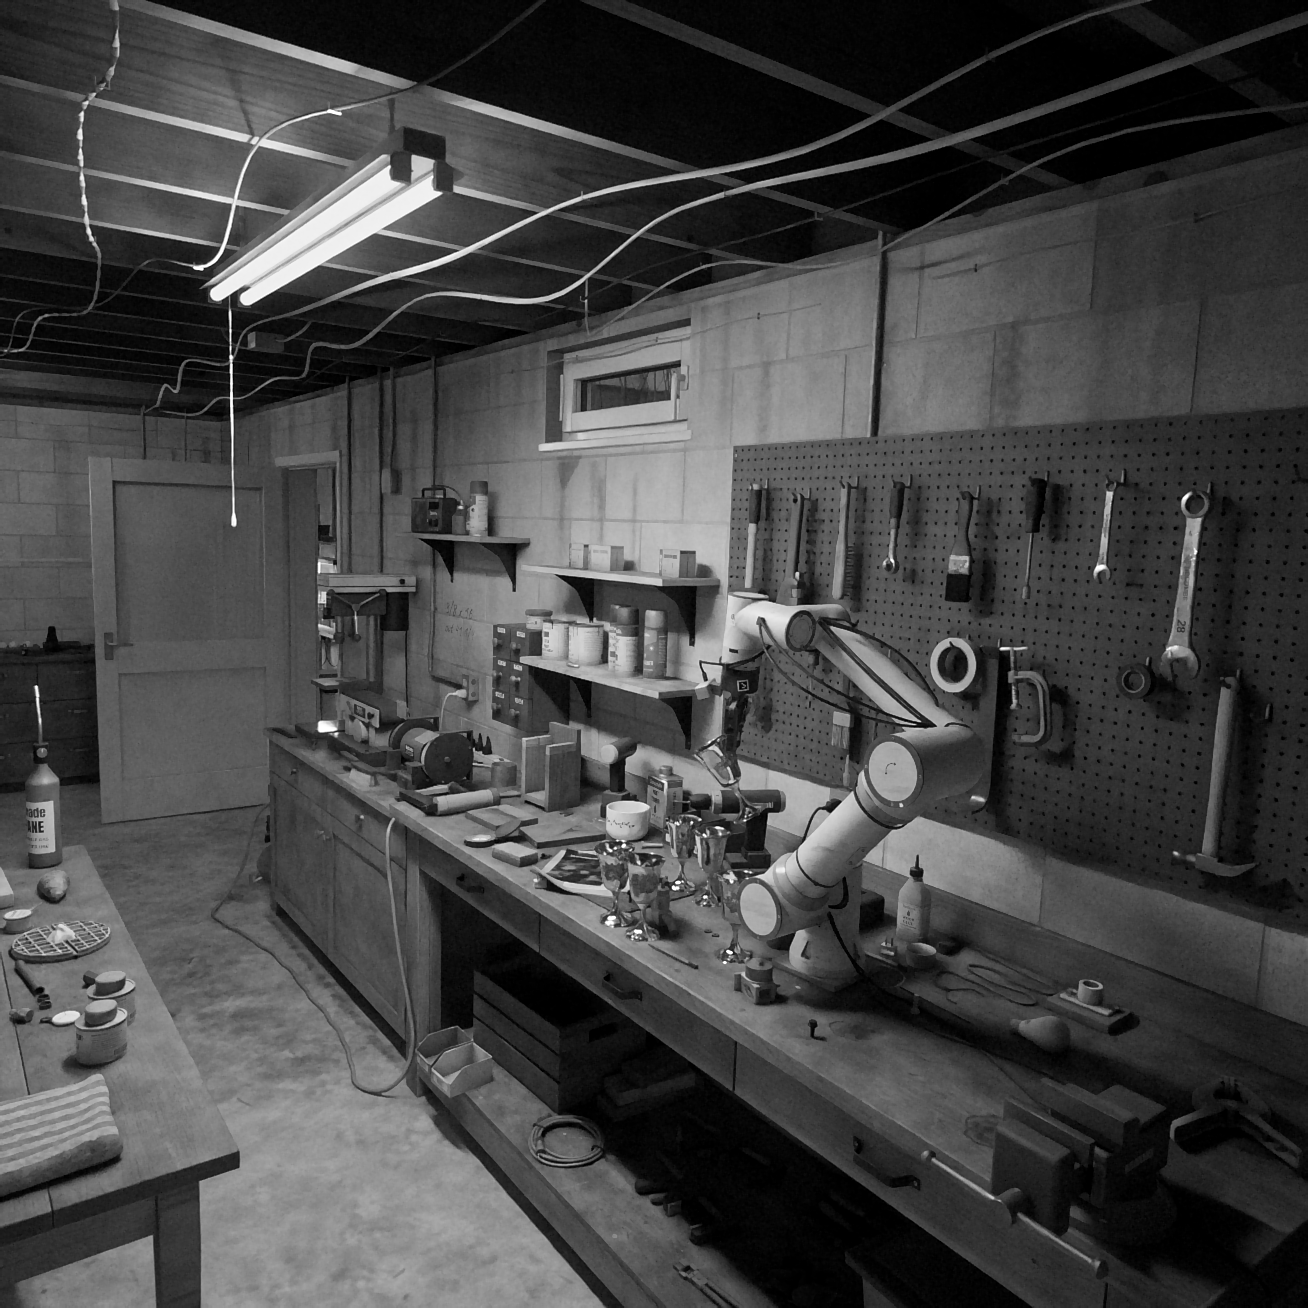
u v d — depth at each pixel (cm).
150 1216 142.3
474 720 404.5
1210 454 168.9
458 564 409.2
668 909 219.1
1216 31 136.9
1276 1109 154.8
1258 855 165.7
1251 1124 148.4
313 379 506.5
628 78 176.7
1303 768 159.7
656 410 304.6
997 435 201.6
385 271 277.5
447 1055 287.2
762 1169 246.8
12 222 260.0
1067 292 190.9
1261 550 163.2
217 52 174.6
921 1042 171.7
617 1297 220.8
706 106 187.0
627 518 311.5
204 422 699.0
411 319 366.4
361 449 490.5
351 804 354.0
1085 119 188.8
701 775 287.6
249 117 178.8
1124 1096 134.7
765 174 197.1
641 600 307.3
